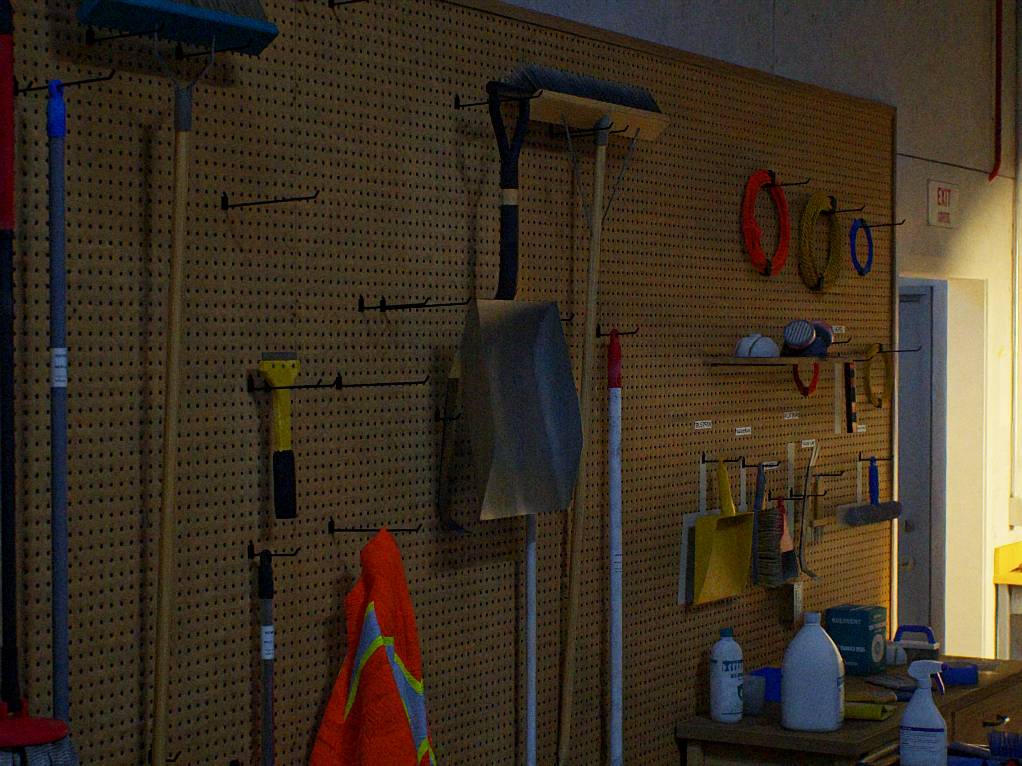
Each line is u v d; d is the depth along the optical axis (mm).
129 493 3609
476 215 4567
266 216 3928
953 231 7324
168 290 3699
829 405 6307
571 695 4885
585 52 4978
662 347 5346
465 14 4518
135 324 3616
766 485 5916
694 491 5521
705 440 5571
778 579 5839
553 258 4860
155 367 3663
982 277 7563
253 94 3889
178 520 3722
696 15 5551
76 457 3494
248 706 3901
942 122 7214
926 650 6532
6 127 3152
